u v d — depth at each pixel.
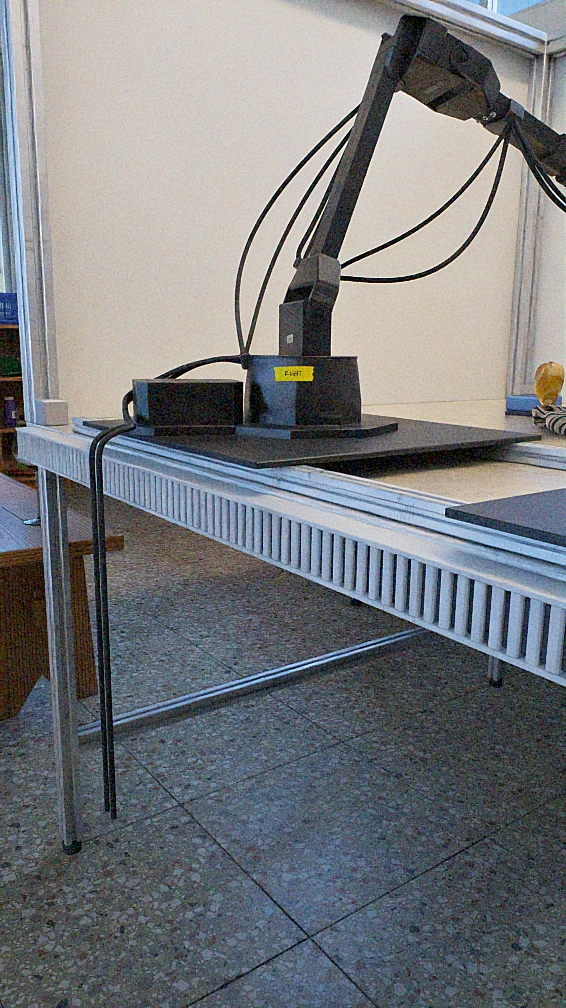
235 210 1.293
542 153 0.887
